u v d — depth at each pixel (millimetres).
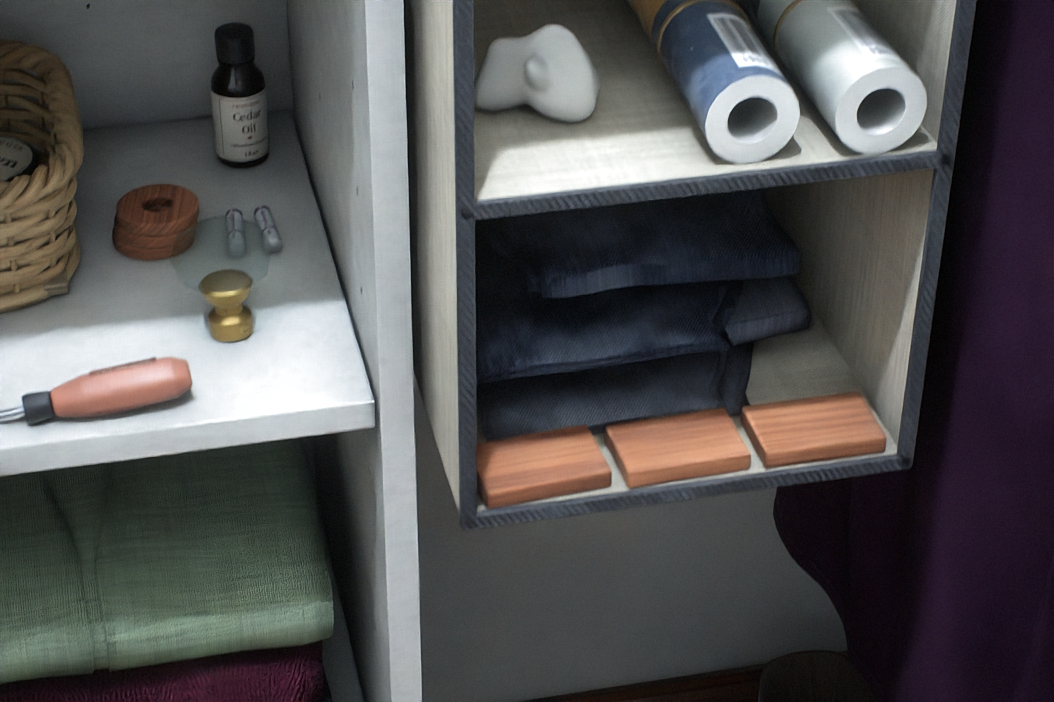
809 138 1078
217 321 1217
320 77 1268
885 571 1376
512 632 1784
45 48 1392
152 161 1392
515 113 1097
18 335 1227
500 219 1213
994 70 1092
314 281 1276
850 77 1042
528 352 1168
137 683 1313
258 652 1333
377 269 1123
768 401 1215
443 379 1130
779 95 1037
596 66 1142
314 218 1336
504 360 1163
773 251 1185
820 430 1172
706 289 1213
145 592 1291
